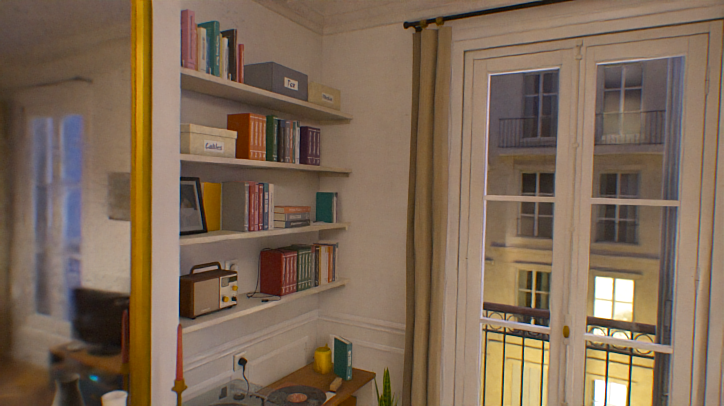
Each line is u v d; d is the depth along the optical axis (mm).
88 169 1336
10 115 1164
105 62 1367
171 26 1573
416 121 2521
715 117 1999
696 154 2036
